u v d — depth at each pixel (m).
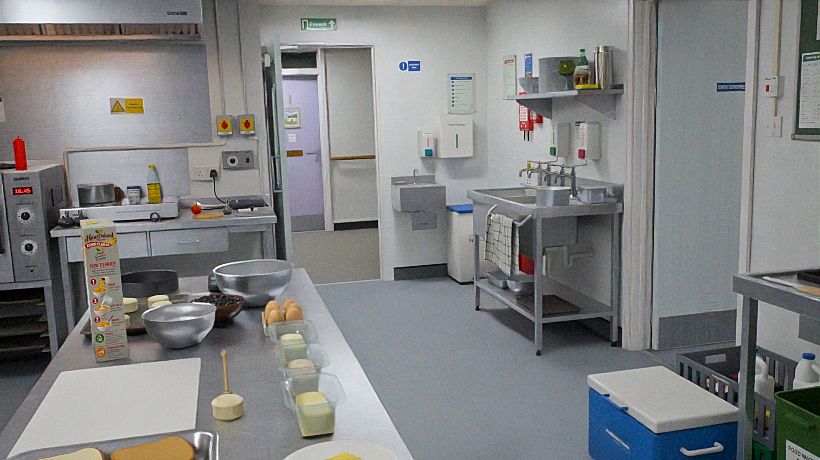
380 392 3.946
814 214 3.015
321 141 9.443
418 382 4.075
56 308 4.352
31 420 1.384
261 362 1.709
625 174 4.362
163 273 2.561
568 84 4.719
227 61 4.746
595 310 4.555
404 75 6.375
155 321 1.777
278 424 1.359
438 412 3.657
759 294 2.343
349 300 5.939
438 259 6.694
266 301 2.203
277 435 1.312
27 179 3.958
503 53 6.139
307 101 9.435
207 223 4.185
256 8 4.743
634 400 2.831
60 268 4.304
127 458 1.145
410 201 6.208
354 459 1.177
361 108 9.467
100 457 1.152
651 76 4.249
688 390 2.913
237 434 1.322
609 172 4.591
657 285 4.397
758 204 3.328
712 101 4.310
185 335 1.795
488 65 6.496
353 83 9.396
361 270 7.077
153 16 3.771
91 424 1.356
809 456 2.348
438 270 6.705
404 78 6.378
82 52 4.528
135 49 4.599
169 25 4.469
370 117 9.512
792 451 2.420
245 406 1.449
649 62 4.233
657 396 2.863
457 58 6.469
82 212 4.050
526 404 3.722
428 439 3.358
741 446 2.529
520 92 5.740
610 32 4.463
